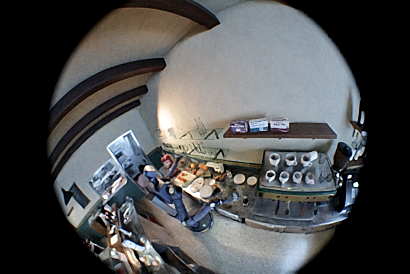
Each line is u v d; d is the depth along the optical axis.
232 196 0.625
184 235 1.110
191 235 1.098
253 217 0.585
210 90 0.785
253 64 0.455
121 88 0.851
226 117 0.860
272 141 0.700
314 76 0.203
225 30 0.353
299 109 0.418
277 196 0.393
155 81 1.126
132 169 3.829
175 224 1.370
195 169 1.559
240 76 0.568
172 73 0.882
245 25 0.255
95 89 0.311
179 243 0.940
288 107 0.474
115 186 1.646
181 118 1.262
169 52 0.705
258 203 0.651
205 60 0.618
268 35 0.235
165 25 0.273
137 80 0.977
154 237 0.662
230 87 0.668
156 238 0.670
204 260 0.576
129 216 0.810
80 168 0.702
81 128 0.449
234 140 0.957
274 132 0.506
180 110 1.179
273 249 0.389
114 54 0.249
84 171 0.814
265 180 0.502
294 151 0.556
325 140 0.316
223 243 0.840
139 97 1.771
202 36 0.461
